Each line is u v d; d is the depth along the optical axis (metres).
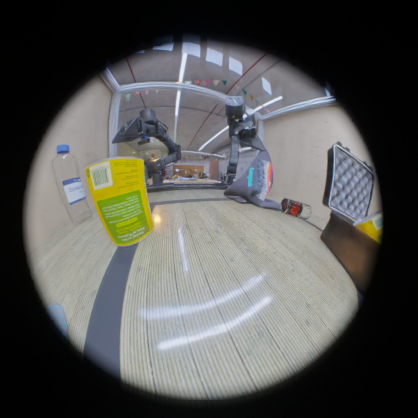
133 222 0.083
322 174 0.191
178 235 0.115
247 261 0.080
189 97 1.118
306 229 0.137
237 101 0.114
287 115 0.203
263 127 0.420
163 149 6.254
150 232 0.112
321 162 0.173
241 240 0.110
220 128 2.970
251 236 0.118
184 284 0.059
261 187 0.227
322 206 0.232
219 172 5.968
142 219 0.094
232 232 0.126
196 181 1.153
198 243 0.104
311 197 0.292
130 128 0.144
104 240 0.084
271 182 0.238
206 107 1.580
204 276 0.067
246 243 0.105
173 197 0.289
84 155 0.119
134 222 0.084
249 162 3.194
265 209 0.237
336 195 0.066
